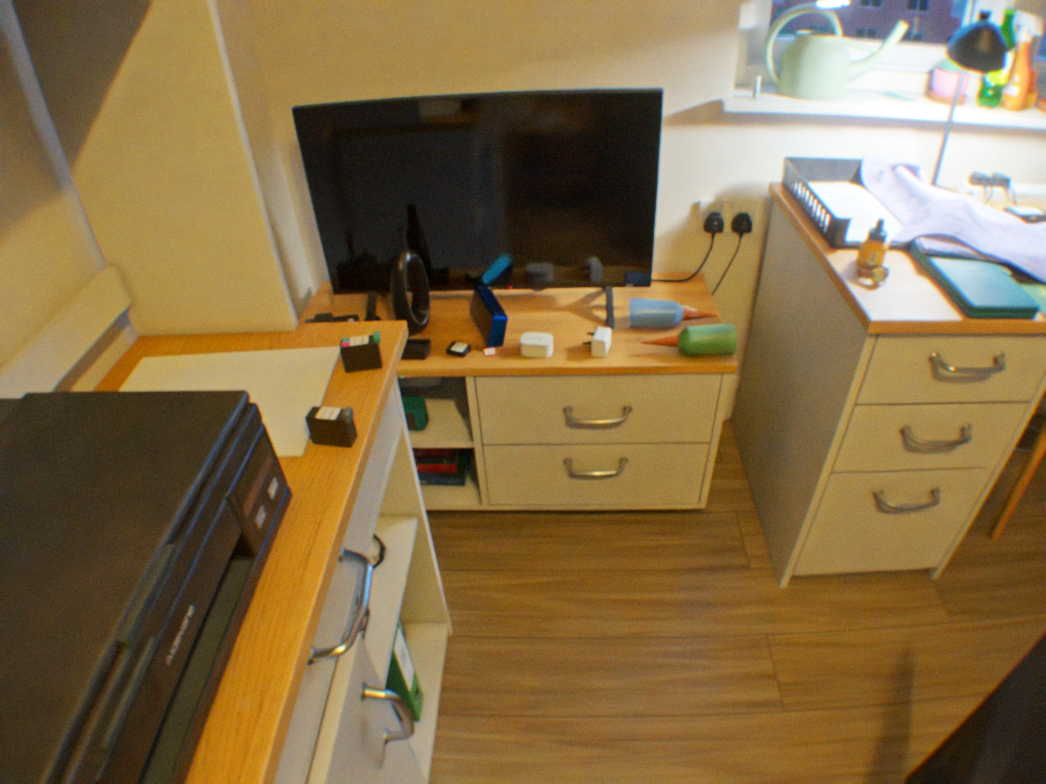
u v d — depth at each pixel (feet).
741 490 5.512
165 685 1.320
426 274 4.707
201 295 2.843
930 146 4.537
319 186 4.308
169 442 1.648
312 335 2.910
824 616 4.476
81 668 1.120
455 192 4.307
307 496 2.118
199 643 1.586
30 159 2.333
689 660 4.296
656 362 4.279
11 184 2.240
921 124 4.441
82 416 1.755
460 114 3.978
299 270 5.273
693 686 4.142
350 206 4.394
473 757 3.844
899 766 3.554
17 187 2.274
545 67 4.391
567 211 4.359
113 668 1.174
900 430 3.673
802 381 4.259
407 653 3.601
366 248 4.592
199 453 1.609
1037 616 4.243
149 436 1.671
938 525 4.216
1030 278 3.450
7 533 1.398
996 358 3.301
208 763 1.411
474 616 4.675
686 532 5.190
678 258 5.272
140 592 1.278
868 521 4.202
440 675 4.106
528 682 4.241
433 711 3.906
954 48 3.515
